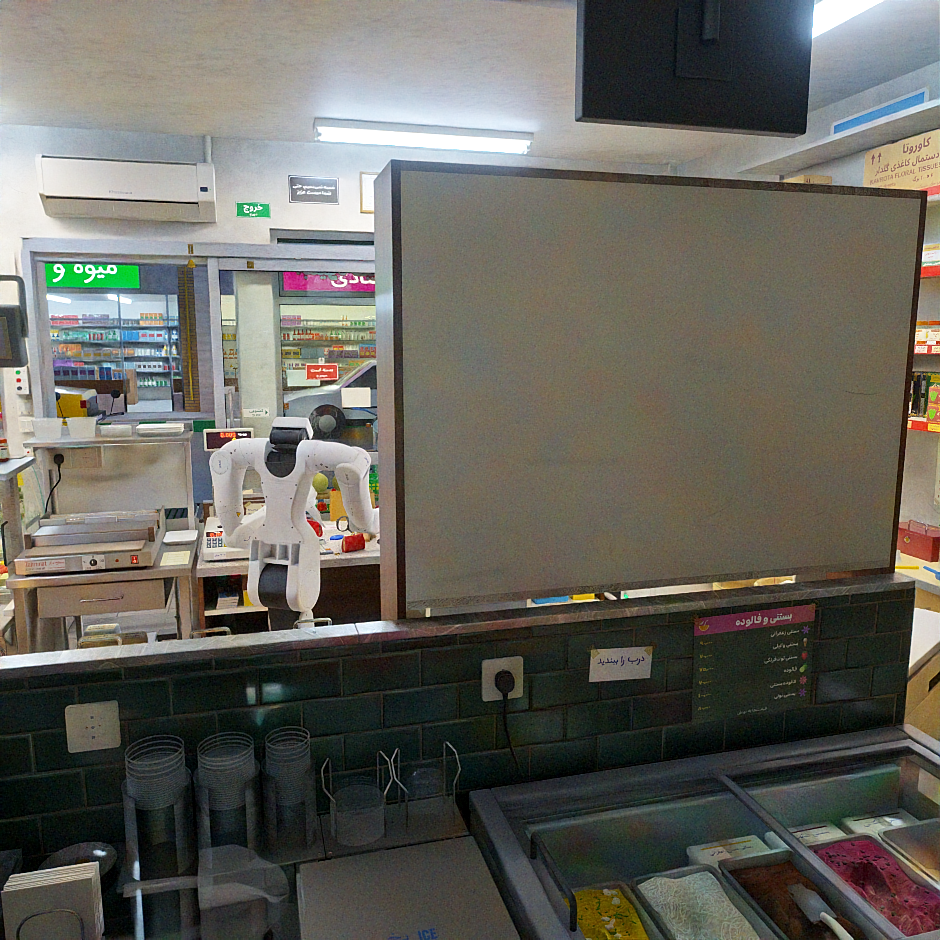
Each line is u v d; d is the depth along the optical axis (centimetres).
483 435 156.7
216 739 145.8
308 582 267.2
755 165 408.9
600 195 155.5
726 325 167.1
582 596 347.0
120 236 455.8
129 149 450.3
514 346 155.6
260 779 149.0
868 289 174.9
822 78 357.3
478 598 161.6
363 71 347.7
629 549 169.1
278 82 362.6
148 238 459.8
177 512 739.1
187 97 385.1
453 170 147.3
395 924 119.9
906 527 336.7
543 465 161.0
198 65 339.9
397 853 136.4
